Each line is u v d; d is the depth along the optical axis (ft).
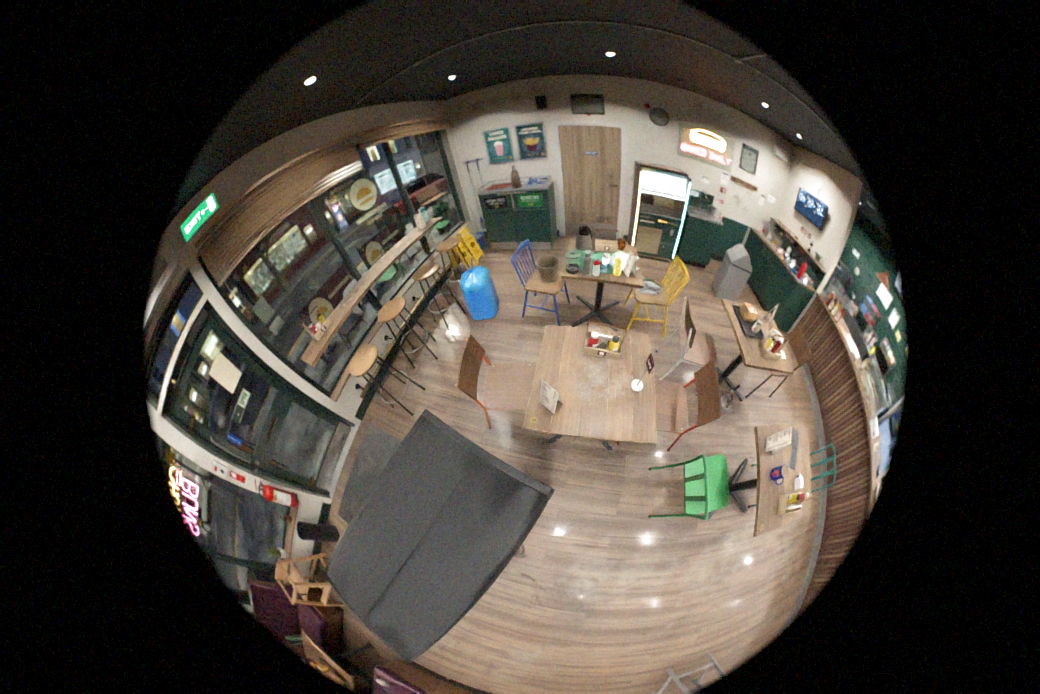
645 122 5.453
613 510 4.297
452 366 7.598
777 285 5.509
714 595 1.669
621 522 4.060
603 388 3.785
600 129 6.552
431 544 1.443
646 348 4.126
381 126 4.035
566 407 3.686
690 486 3.127
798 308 4.740
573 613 2.641
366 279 5.872
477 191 10.913
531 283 7.363
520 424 6.076
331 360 8.928
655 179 6.717
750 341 3.703
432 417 2.273
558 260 6.899
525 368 5.420
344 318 4.899
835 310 2.387
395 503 1.698
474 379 4.680
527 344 7.718
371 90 2.131
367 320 10.258
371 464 5.622
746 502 3.158
